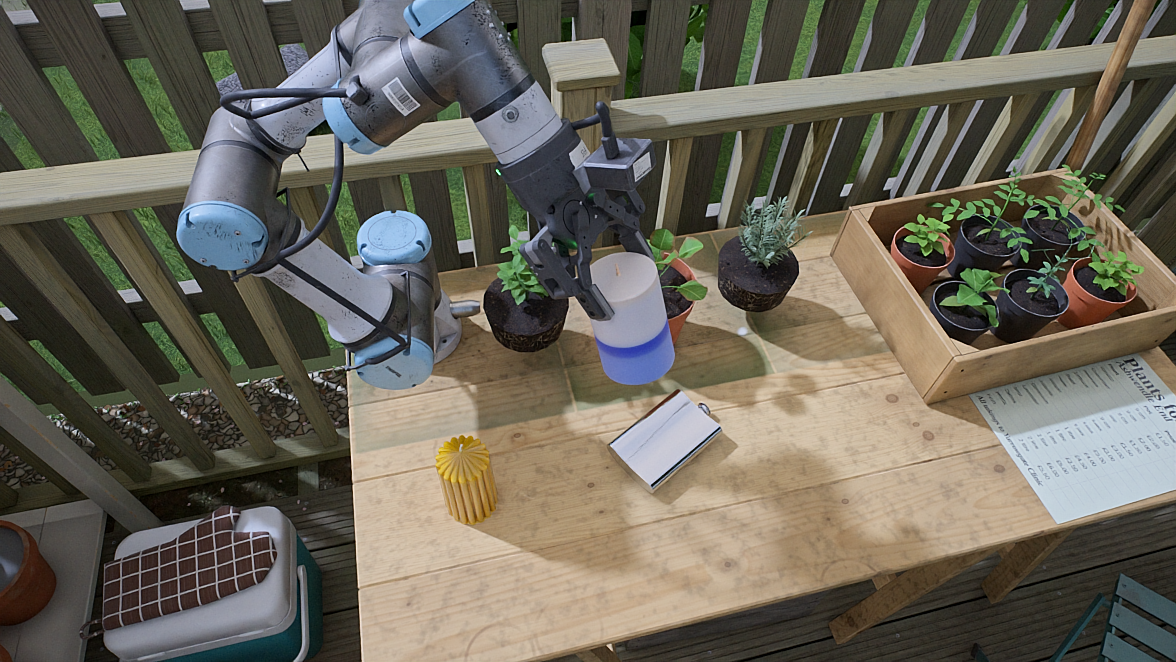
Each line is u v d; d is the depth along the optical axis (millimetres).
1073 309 1088
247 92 580
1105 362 1089
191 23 1162
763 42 1427
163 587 1227
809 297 1146
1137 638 1100
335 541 1617
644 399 1021
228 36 1169
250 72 1224
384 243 898
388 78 573
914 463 977
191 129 1280
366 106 585
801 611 1515
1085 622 1166
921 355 1014
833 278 1172
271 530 1319
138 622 1205
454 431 978
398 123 597
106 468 1698
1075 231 1091
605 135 559
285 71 1247
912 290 1015
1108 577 1635
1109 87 1233
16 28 1107
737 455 973
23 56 1119
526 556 880
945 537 915
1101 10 1569
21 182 976
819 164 1288
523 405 1007
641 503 927
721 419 1006
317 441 1629
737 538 904
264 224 685
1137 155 1511
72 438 1741
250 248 678
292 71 2464
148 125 1254
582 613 842
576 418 998
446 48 555
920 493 950
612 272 687
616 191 690
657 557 885
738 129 1146
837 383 1049
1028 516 936
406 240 903
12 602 1249
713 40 1392
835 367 1066
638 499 930
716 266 1177
